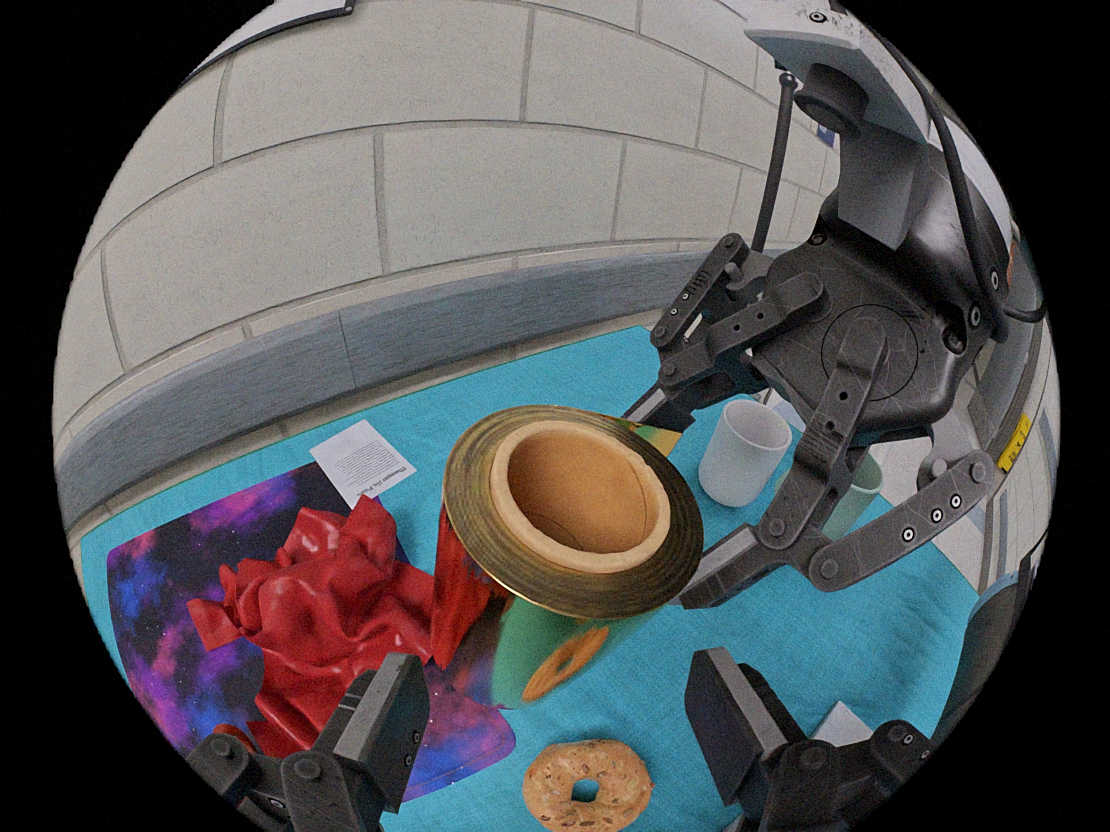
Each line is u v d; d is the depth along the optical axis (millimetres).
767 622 303
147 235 222
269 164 295
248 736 166
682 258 776
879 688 226
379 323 483
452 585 99
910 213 58
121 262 205
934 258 59
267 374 415
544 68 402
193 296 315
